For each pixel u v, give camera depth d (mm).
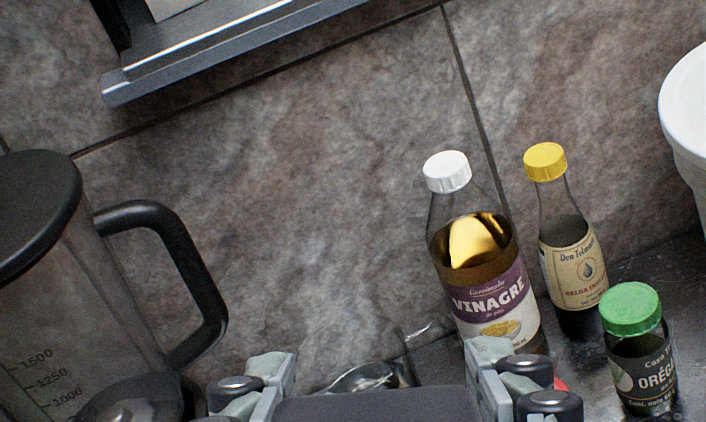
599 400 882
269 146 835
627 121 917
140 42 754
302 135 837
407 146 870
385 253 929
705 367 873
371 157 867
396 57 820
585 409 879
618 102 902
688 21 873
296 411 152
